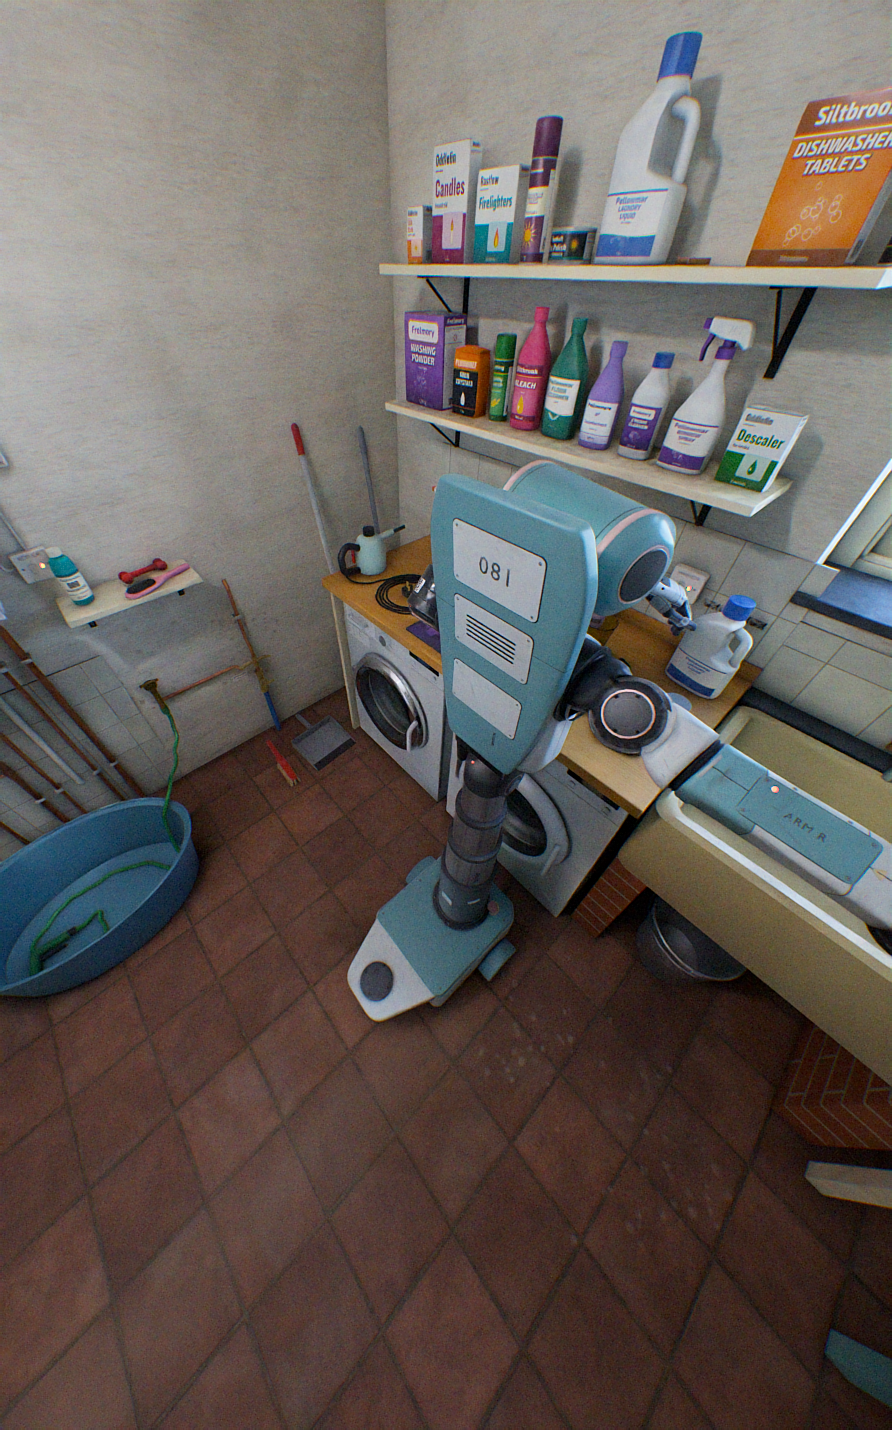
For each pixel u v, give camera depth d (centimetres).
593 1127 122.9
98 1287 103.9
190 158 105.2
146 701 174.0
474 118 110.1
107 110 93.8
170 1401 93.5
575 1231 109.9
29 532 122.6
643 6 81.5
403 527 166.7
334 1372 95.9
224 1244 108.4
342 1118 124.3
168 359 122.5
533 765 75.1
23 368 105.6
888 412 82.2
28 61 84.9
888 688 100.6
